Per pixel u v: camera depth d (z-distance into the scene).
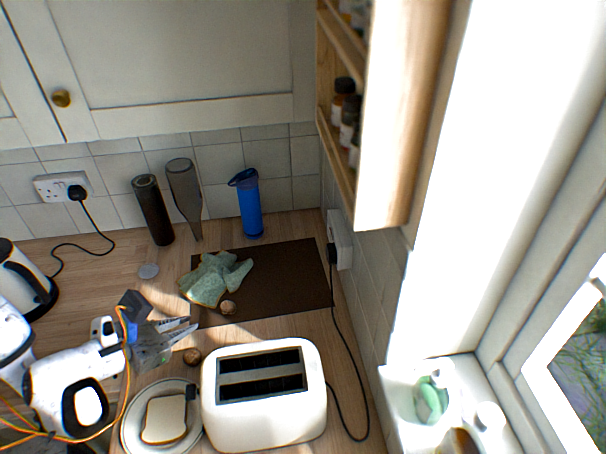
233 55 0.793
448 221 0.560
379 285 0.785
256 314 1.145
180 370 1.023
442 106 0.452
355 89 0.792
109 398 1.002
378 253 0.765
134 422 0.914
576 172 0.510
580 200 0.508
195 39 0.763
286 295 1.193
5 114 0.802
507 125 0.464
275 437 0.834
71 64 0.755
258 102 0.859
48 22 0.699
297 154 1.321
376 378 0.900
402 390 0.778
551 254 0.573
